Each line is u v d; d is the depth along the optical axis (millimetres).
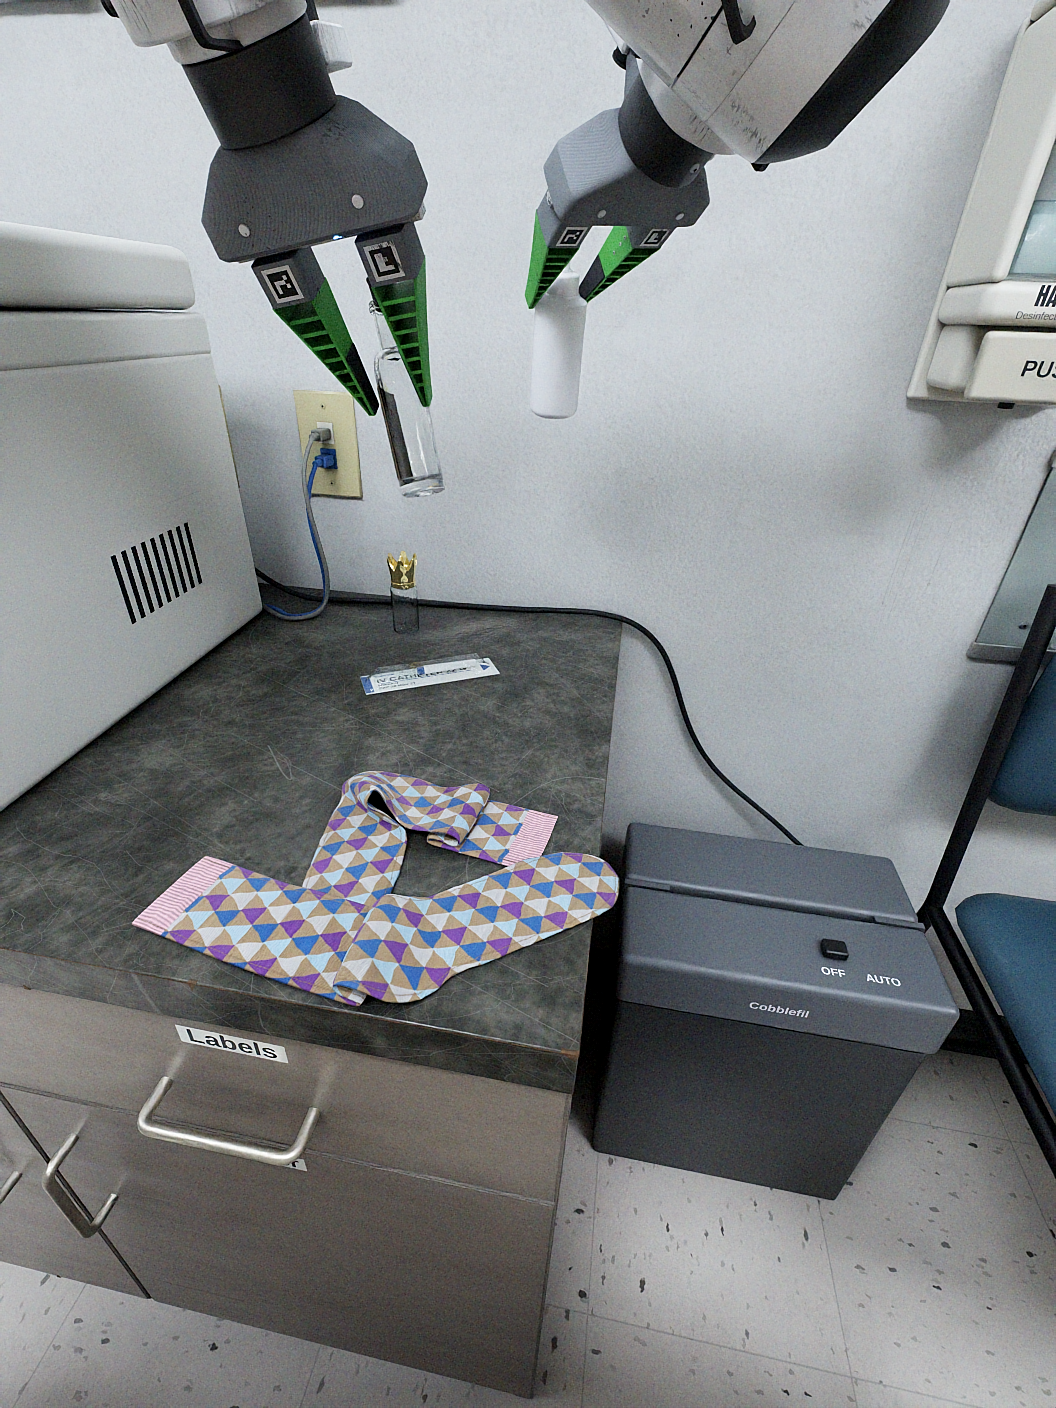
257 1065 382
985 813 834
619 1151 901
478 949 361
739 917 740
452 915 381
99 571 504
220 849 424
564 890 401
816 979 673
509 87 552
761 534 704
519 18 529
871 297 583
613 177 381
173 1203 525
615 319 625
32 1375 706
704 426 660
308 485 699
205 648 646
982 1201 879
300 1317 625
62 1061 425
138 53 583
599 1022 1086
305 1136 384
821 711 800
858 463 653
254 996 337
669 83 259
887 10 215
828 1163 827
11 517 426
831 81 229
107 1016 383
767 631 759
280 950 356
